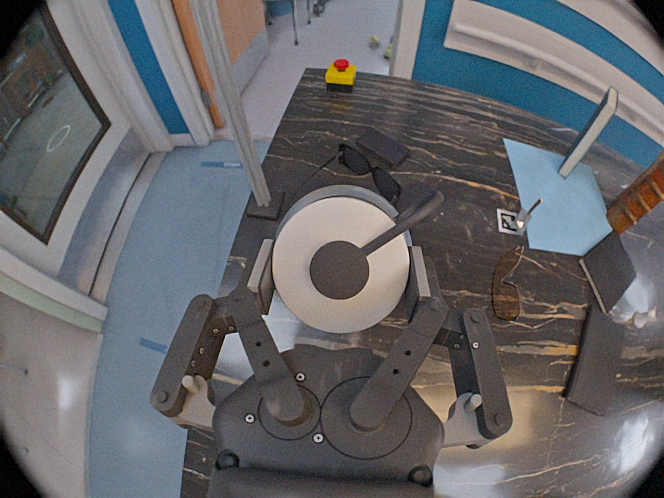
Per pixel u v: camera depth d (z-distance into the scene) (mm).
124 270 1254
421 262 147
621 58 582
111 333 1115
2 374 890
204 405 95
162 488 820
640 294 468
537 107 1003
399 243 148
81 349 1063
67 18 572
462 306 477
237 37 1471
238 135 383
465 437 86
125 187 1408
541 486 318
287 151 617
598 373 387
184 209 1398
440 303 124
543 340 444
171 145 1561
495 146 638
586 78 691
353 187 184
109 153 1211
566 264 507
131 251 1298
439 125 660
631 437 317
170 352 104
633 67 577
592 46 620
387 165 599
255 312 122
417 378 428
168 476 853
